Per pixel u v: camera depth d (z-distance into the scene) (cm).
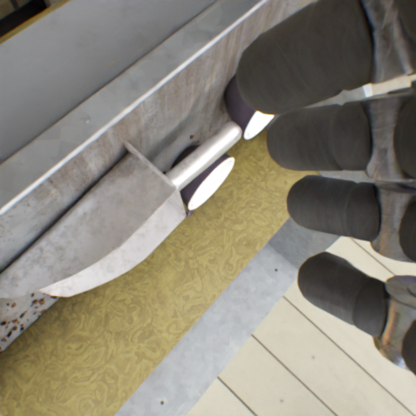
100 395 45.8
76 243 30.7
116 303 49.8
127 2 36.9
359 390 93.5
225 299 96.9
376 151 6.5
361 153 6.7
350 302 8.2
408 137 5.6
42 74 33.1
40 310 47.3
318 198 8.8
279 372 93.3
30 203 27.7
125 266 41.3
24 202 27.0
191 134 45.1
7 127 30.9
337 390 93.1
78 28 35.2
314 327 98.0
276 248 101.4
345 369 95.0
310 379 93.4
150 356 47.9
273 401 90.9
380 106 6.1
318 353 95.8
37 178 26.6
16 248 30.9
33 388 45.5
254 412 89.8
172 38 32.2
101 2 36.6
